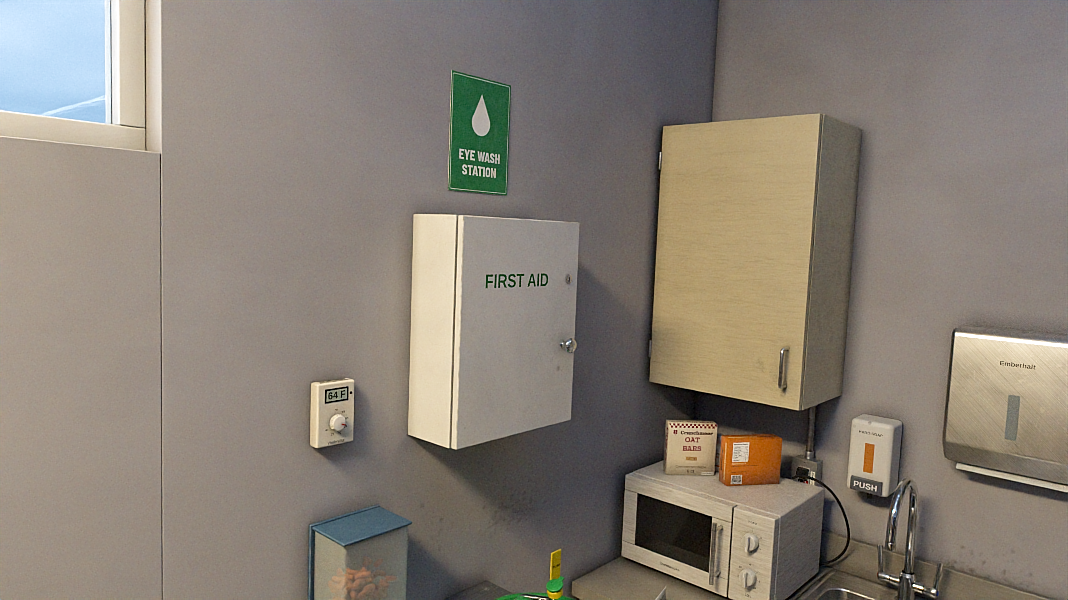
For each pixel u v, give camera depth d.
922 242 1.944
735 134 1.959
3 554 1.000
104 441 1.083
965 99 1.865
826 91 2.099
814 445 2.159
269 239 1.250
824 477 2.143
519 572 1.823
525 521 1.823
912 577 1.903
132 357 1.102
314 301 1.326
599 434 2.029
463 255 1.387
